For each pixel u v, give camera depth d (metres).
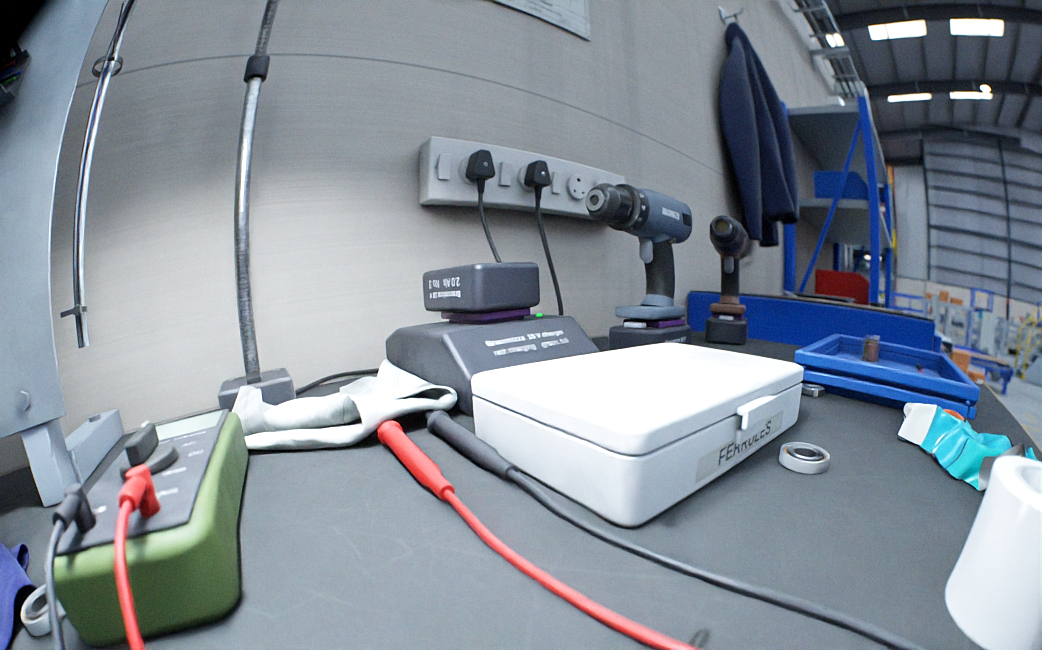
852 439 0.242
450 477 0.210
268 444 0.231
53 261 0.164
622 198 0.404
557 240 0.647
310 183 0.373
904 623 0.089
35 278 0.090
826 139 1.340
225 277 0.336
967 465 0.160
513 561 0.140
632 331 0.490
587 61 0.586
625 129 0.691
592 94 0.615
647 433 0.149
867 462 0.205
